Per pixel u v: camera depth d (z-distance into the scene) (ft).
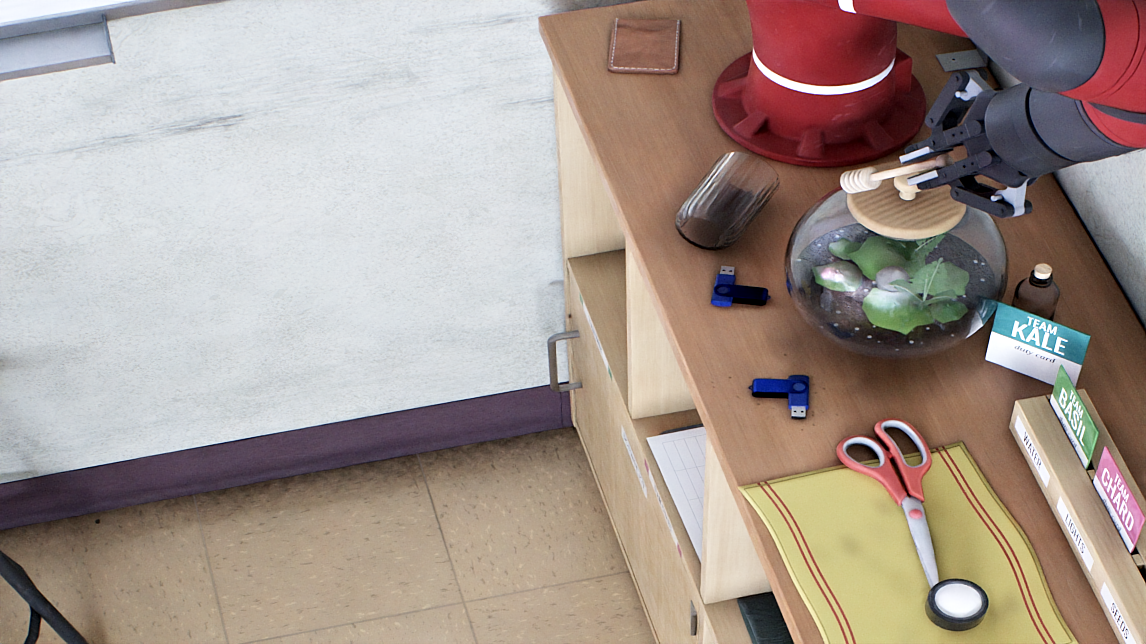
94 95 7.694
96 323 8.847
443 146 8.425
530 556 9.911
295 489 10.087
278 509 10.020
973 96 5.209
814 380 6.723
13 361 8.923
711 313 6.865
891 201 6.278
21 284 8.509
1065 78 4.351
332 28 7.703
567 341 9.429
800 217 7.112
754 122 7.264
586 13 7.659
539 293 9.424
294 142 8.191
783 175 7.220
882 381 6.729
